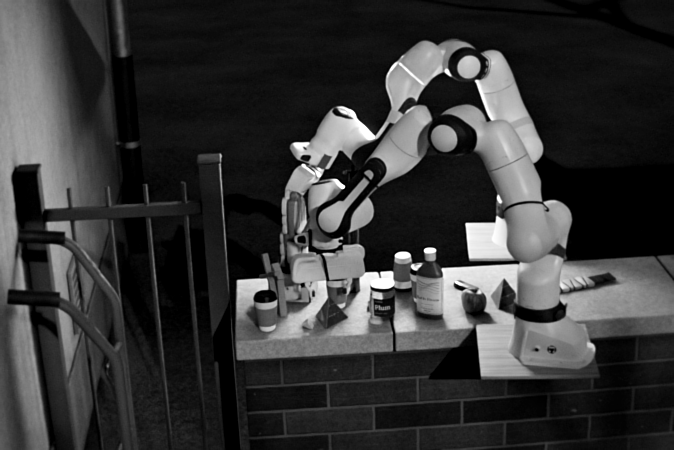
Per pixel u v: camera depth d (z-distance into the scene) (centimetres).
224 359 370.9
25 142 365.1
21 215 353.8
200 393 377.4
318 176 362.6
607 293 349.9
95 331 276.6
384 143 311.5
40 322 362.3
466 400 344.0
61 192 425.5
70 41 460.9
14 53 353.9
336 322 337.3
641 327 336.0
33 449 349.4
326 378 338.3
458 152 297.9
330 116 354.1
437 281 333.2
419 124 305.2
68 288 428.1
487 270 368.3
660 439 353.8
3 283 324.6
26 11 374.8
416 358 337.9
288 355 331.5
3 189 331.0
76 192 459.1
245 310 347.3
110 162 564.1
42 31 401.7
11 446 320.8
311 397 340.2
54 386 370.5
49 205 400.6
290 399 340.0
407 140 307.2
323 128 355.1
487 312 341.0
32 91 379.9
